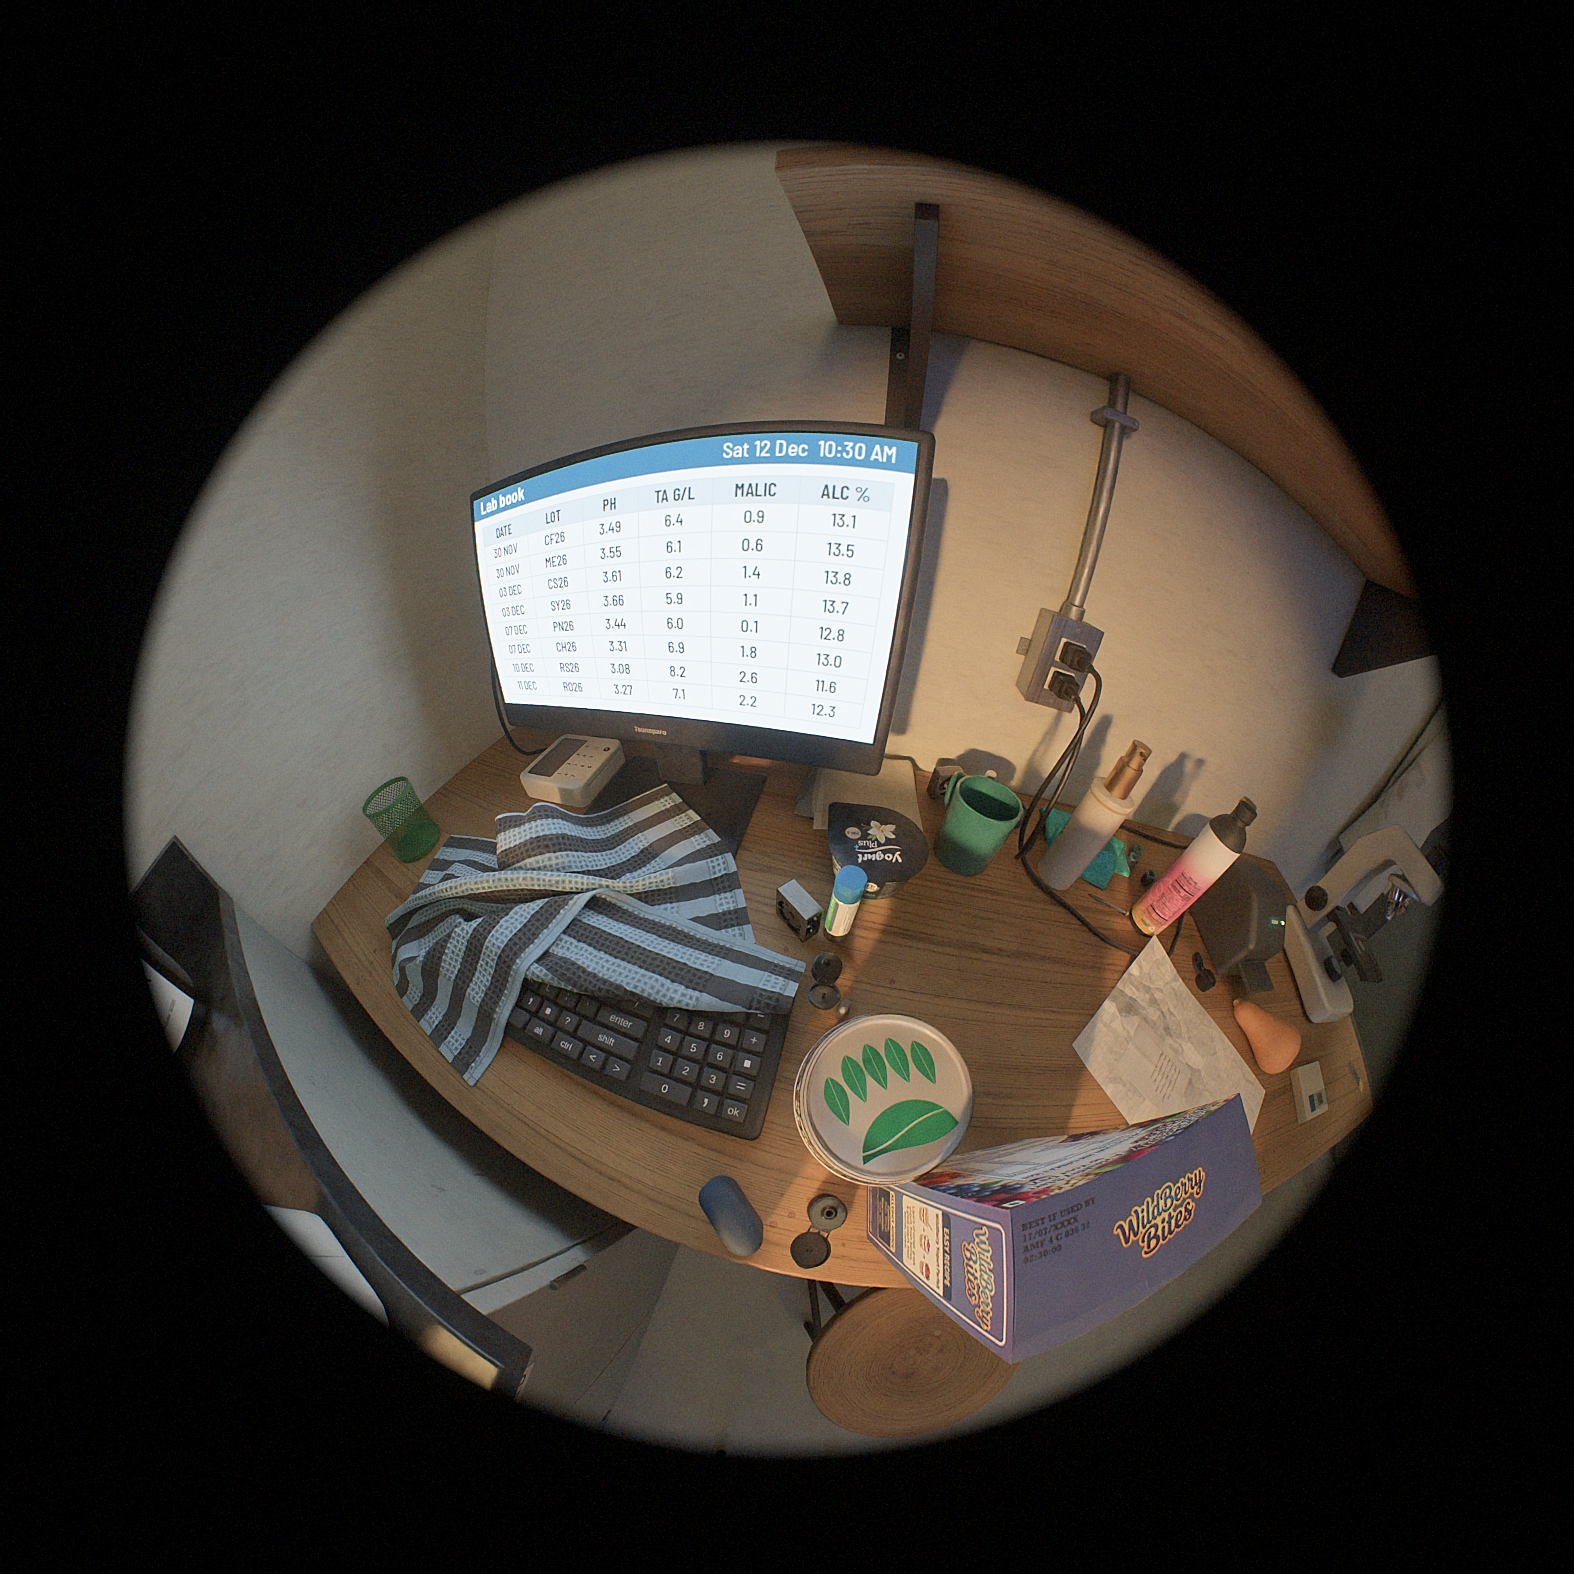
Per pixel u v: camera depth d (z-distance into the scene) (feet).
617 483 0.773
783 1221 0.509
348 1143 0.221
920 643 1.454
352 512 0.618
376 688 1.084
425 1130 0.518
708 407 0.963
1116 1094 0.640
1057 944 1.079
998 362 0.608
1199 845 0.822
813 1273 0.402
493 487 0.779
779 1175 0.600
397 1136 0.387
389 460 0.641
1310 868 1.168
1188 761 1.295
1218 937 0.881
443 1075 0.618
